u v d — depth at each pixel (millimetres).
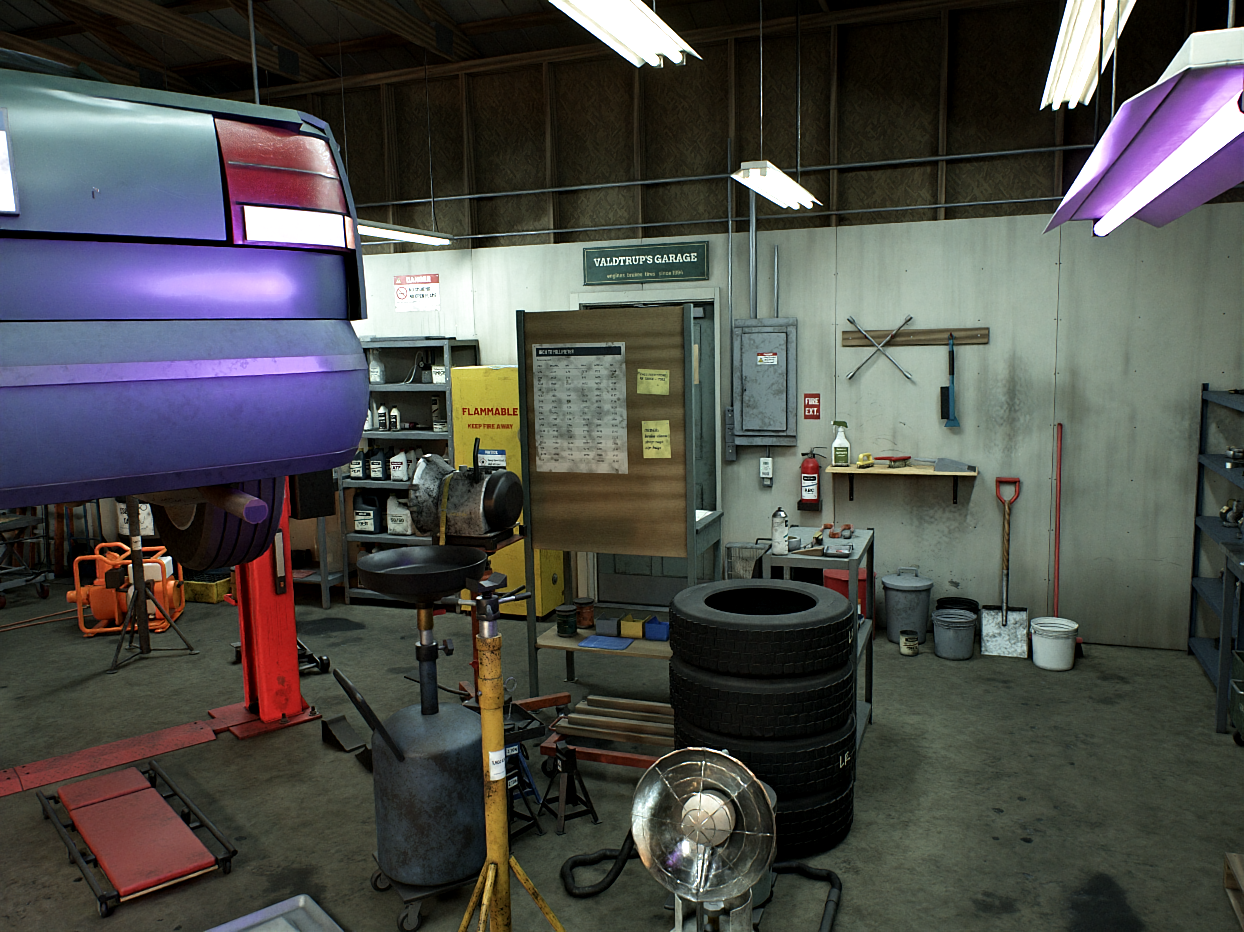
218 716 4942
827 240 5976
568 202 6645
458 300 6889
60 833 3603
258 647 4806
